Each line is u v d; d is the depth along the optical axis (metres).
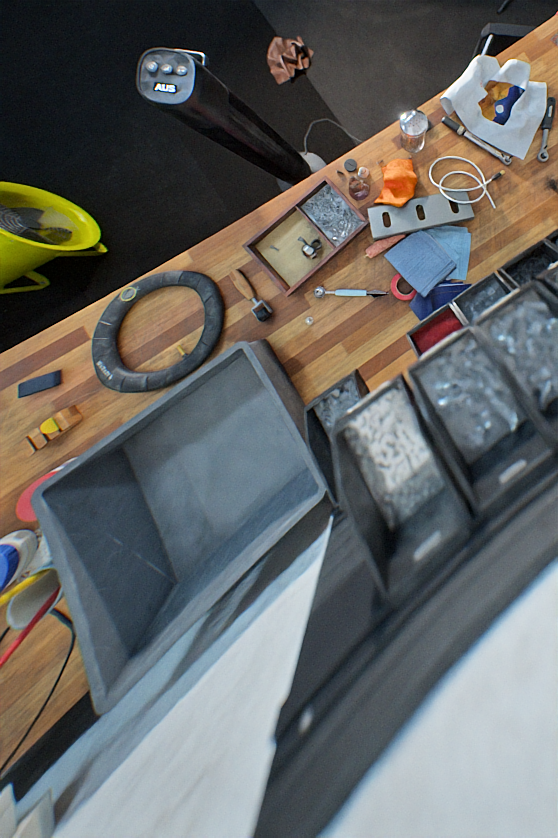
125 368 0.818
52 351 0.836
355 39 1.858
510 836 0.258
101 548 0.706
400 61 1.840
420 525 0.437
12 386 0.827
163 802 0.508
